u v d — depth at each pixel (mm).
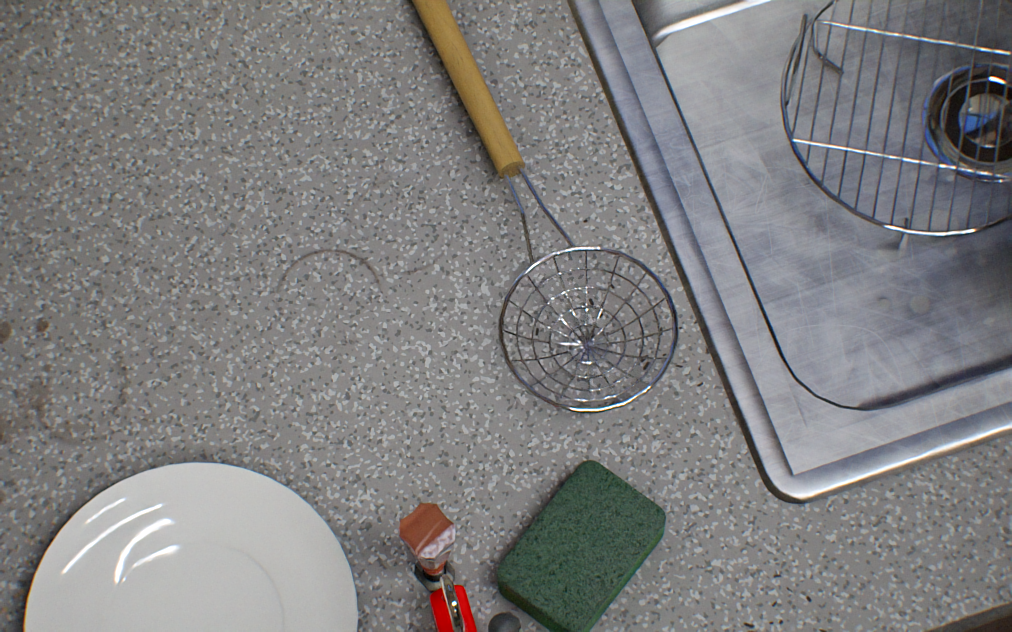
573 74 1473
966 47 1608
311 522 1352
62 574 1346
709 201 1437
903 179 1629
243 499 1361
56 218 1445
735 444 1383
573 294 1419
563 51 1479
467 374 1402
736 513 1367
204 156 1458
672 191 1439
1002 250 1608
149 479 1363
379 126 1463
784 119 1590
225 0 1497
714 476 1376
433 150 1456
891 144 1639
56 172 1456
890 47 1666
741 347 1402
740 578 1353
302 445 1388
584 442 1385
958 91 1652
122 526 1358
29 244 1439
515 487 1376
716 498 1371
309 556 1348
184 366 1408
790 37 1671
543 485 1376
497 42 1482
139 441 1391
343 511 1373
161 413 1397
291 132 1462
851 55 1664
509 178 1418
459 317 1415
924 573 1352
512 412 1393
